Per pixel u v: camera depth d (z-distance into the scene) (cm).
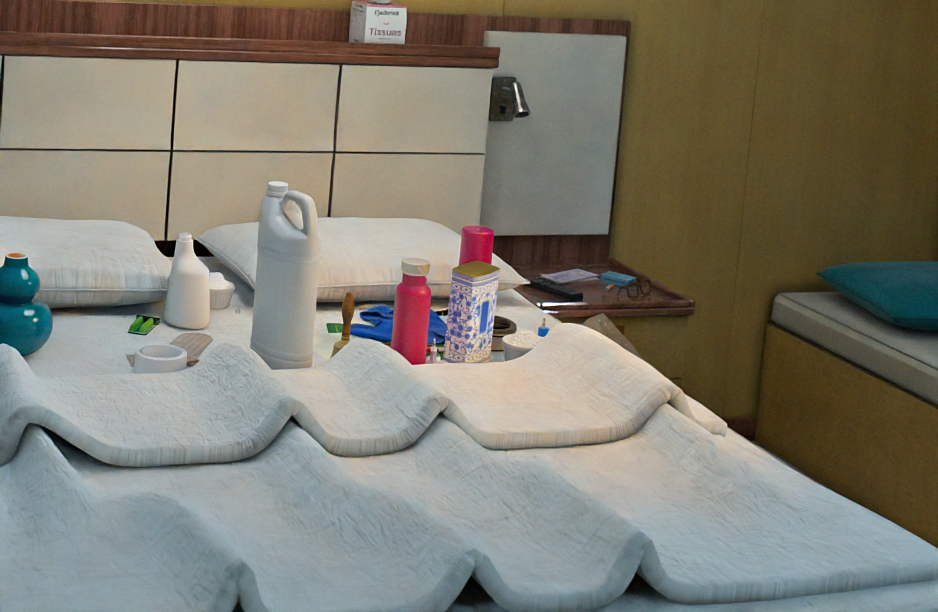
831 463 462.3
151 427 282.8
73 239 370.9
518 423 297.6
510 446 292.2
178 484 266.2
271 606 223.5
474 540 252.0
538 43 454.0
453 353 342.5
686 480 281.3
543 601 232.9
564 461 288.6
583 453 292.9
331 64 423.9
